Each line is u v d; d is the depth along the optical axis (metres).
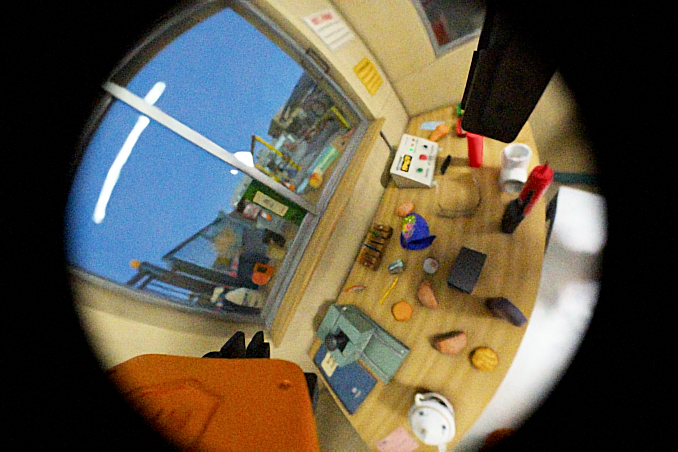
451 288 0.322
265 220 7.186
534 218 0.198
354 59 0.440
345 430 0.488
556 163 0.320
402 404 0.234
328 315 0.444
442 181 0.474
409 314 0.369
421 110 0.687
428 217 0.472
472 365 0.187
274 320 0.490
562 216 0.167
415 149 0.549
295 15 0.243
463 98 0.059
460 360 0.213
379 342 0.374
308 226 0.590
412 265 0.448
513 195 0.257
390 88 0.624
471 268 0.231
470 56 0.280
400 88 0.620
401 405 0.234
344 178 0.555
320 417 0.551
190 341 0.264
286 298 0.492
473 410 0.124
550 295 0.150
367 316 0.471
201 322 0.329
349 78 0.450
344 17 0.341
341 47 0.387
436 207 0.460
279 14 0.223
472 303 0.262
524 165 0.187
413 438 0.155
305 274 0.467
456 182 0.426
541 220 0.182
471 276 0.224
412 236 0.404
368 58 0.484
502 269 0.235
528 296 0.163
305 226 0.572
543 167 0.123
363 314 0.477
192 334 0.270
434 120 0.610
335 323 0.413
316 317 0.579
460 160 0.435
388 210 0.634
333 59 0.385
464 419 0.123
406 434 0.171
